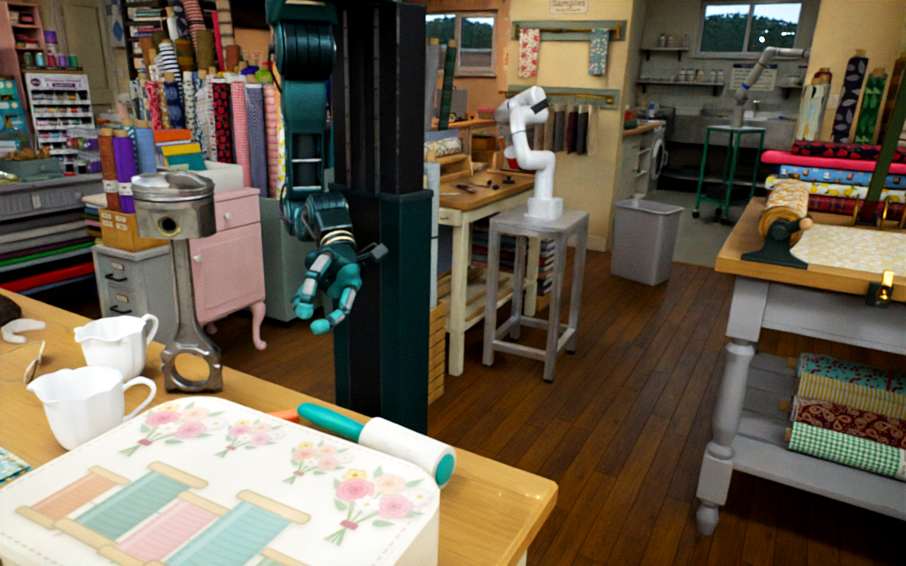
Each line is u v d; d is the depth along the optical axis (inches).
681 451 90.45
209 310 105.56
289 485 19.57
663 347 125.21
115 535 17.30
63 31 281.64
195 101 129.12
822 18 149.57
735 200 232.94
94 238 132.83
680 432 95.30
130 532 17.42
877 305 56.31
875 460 67.47
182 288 32.01
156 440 21.71
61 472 19.90
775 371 92.26
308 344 122.35
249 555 16.71
